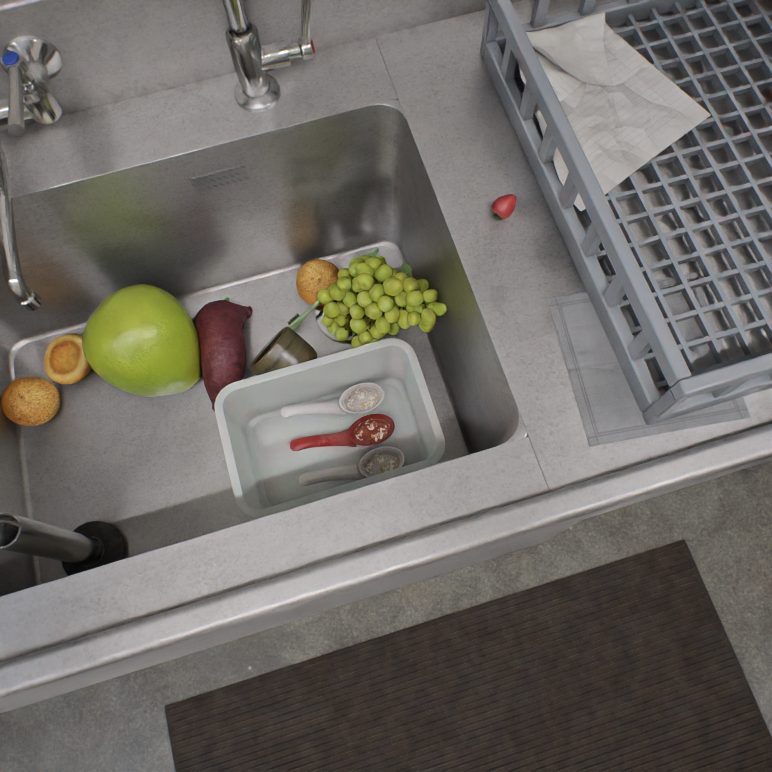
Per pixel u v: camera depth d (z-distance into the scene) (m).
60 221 0.848
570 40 0.818
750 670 1.340
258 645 1.374
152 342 0.899
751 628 1.365
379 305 0.902
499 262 0.748
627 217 0.746
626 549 1.421
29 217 0.826
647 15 0.851
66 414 1.018
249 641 1.377
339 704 1.331
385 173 0.943
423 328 0.896
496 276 0.743
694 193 0.758
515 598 1.389
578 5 0.867
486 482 0.668
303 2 0.731
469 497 0.664
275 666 1.361
